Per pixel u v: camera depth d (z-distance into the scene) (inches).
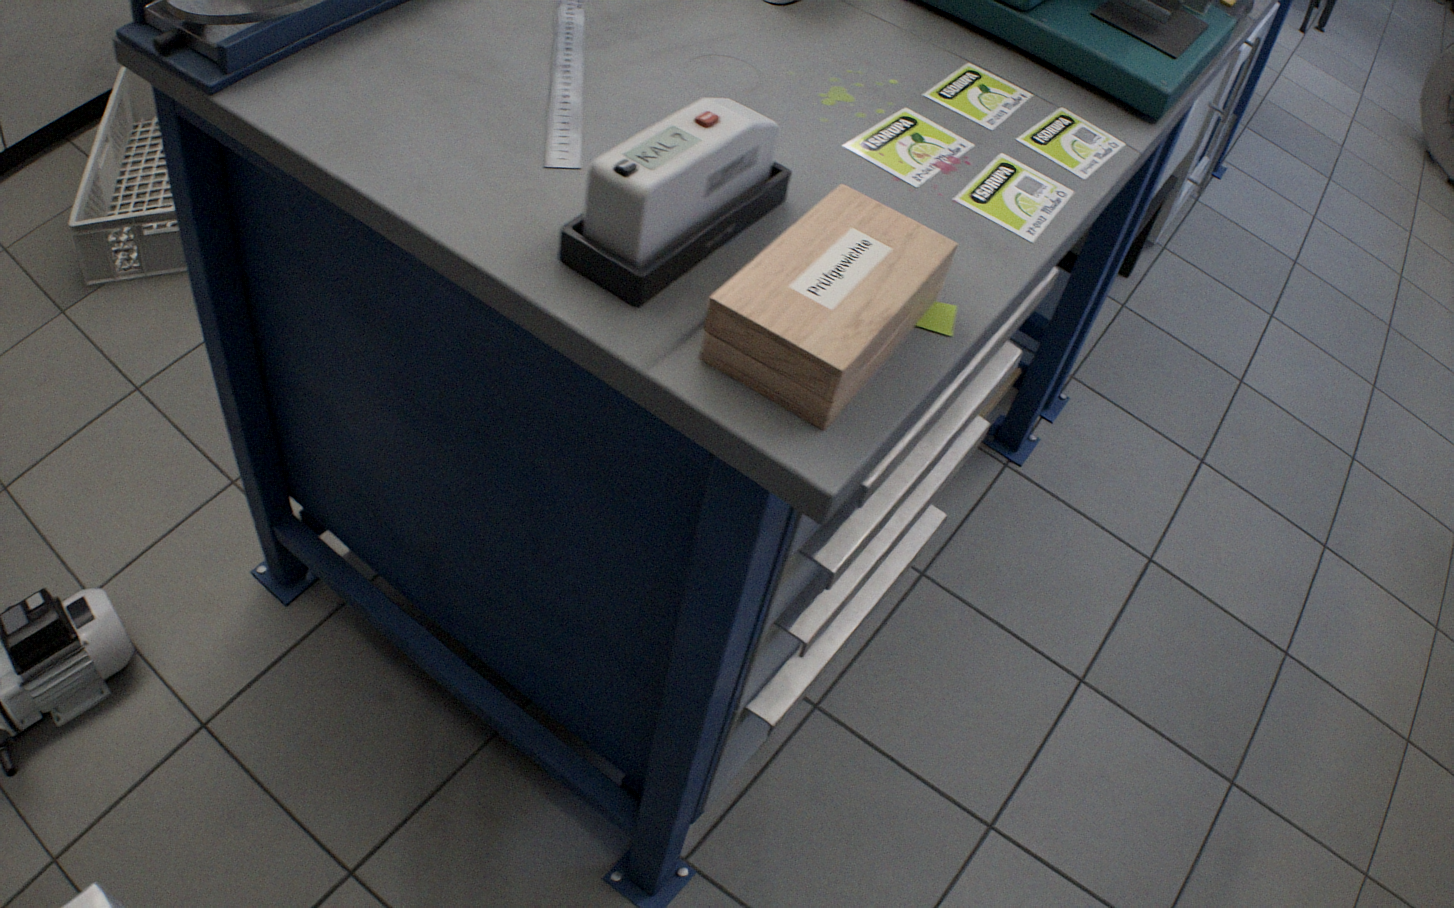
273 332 45.75
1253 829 58.28
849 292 26.21
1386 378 88.02
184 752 53.25
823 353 24.75
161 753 52.94
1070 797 58.70
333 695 56.95
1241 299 91.14
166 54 32.80
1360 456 80.54
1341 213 105.78
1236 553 71.87
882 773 58.51
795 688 41.93
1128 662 65.01
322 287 40.38
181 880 48.80
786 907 53.03
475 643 51.28
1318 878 56.38
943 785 58.43
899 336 27.75
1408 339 92.95
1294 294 93.43
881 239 27.73
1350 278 97.48
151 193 81.24
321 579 55.65
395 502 47.53
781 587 34.54
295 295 42.28
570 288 28.00
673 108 34.00
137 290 74.05
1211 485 75.68
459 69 34.21
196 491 63.84
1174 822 58.22
